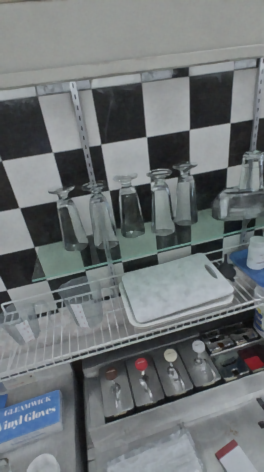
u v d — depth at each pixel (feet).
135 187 2.692
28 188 2.431
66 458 2.727
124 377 3.284
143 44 1.385
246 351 3.514
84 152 2.371
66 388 3.419
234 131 2.674
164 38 1.396
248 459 2.705
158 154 2.589
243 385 3.231
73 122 2.266
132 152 2.515
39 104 2.142
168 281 2.890
